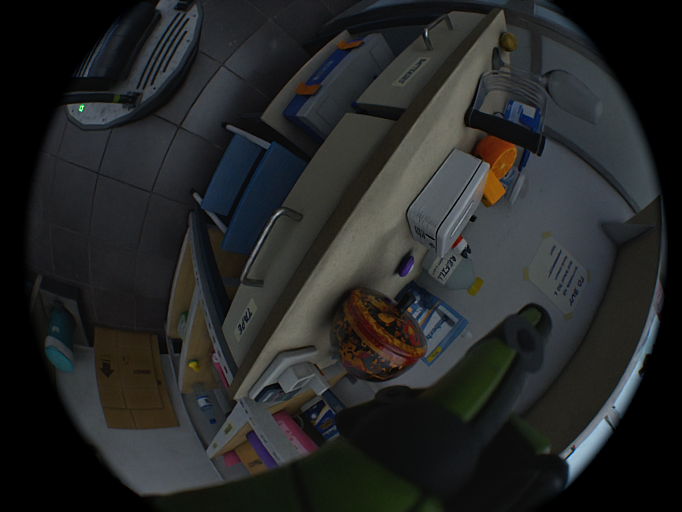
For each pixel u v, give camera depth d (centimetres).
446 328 41.2
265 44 47.1
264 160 45.2
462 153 22.6
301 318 21.8
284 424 31.2
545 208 35.9
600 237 22.2
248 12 30.8
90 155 21.2
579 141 22.7
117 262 49.9
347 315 21.2
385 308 21.6
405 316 22.1
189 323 47.7
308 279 18.7
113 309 52.5
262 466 35.1
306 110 40.1
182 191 64.0
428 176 23.0
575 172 28.6
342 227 17.7
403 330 19.7
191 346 51.5
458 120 20.3
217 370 60.2
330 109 42.4
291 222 23.6
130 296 60.8
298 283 19.1
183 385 56.6
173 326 78.3
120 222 45.8
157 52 14.9
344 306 22.8
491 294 42.4
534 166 38.5
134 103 20.0
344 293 25.6
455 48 15.2
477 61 14.8
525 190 40.2
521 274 38.4
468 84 16.9
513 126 15.9
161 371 68.0
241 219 50.1
